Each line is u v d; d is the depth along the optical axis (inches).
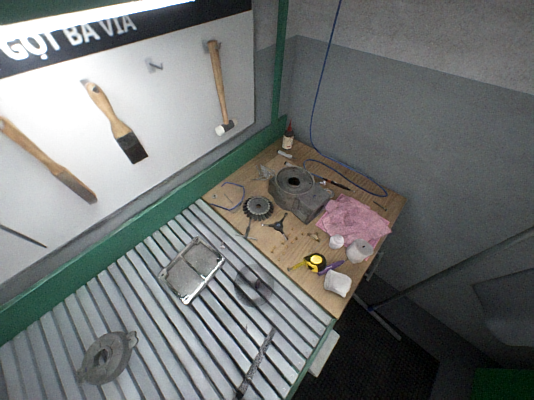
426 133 30.67
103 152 21.86
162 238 32.98
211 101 28.69
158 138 25.78
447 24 22.98
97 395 21.93
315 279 28.85
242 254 31.19
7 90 14.68
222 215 35.48
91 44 16.55
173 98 24.30
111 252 29.43
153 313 26.55
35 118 16.55
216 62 23.74
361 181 39.78
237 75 29.54
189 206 36.72
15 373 23.11
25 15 7.49
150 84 21.55
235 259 30.74
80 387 22.59
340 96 36.36
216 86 26.01
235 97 31.68
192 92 25.71
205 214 38.80
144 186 28.31
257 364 23.04
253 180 40.30
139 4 12.13
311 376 47.39
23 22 7.55
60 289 26.49
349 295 27.54
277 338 24.77
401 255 49.37
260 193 38.31
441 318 52.97
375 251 31.21
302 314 26.26
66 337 25.10
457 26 22.58
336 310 26.49
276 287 28.27
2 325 23.38
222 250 31.62
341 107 37.45
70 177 19.07
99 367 21.87
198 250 30.70
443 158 31.09
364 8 27.04
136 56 19.27
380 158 38.15
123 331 25.41
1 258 20.31
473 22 21.68
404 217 42.29
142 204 30.67
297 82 40.67
